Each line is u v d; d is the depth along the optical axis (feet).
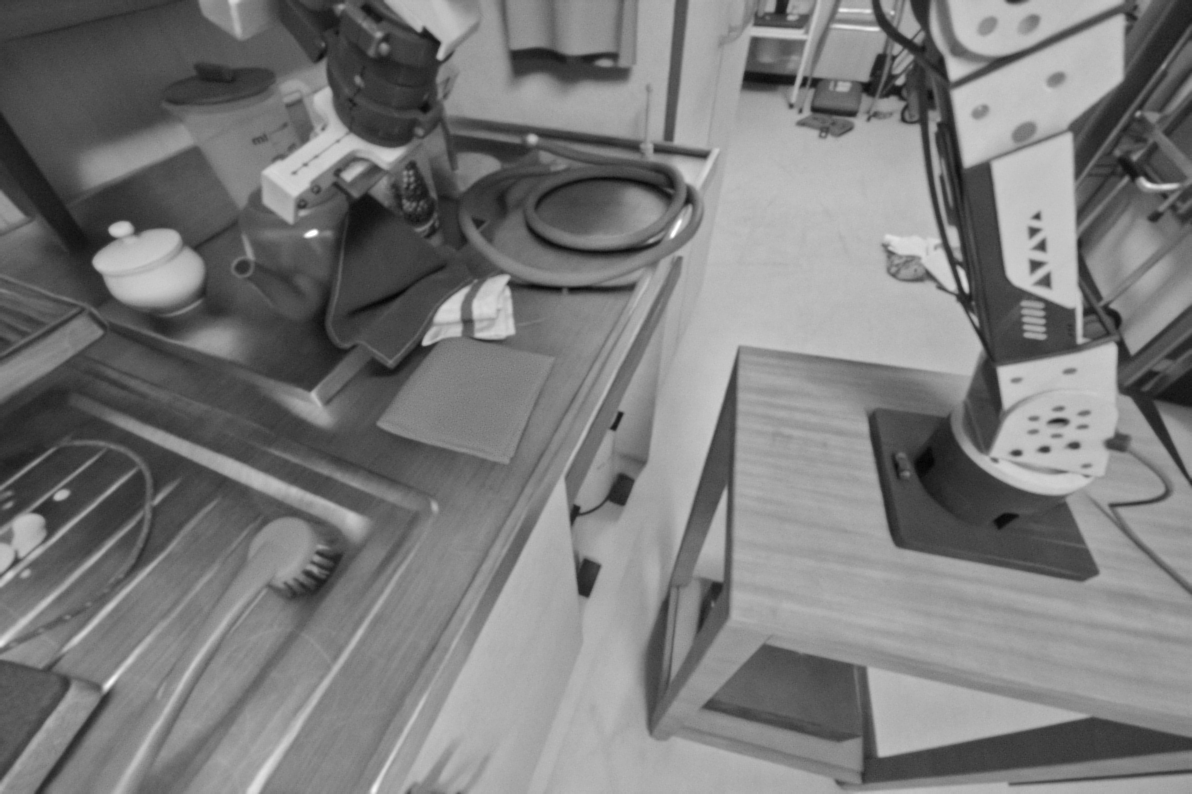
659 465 4.670
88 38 1.589
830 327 5.958
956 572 1.232
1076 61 0.614
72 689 0.858
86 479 1.257
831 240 7.287
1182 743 1.192
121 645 0.981
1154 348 4.859
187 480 1.249
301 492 1.195
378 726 0.870
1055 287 0.809
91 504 1.199
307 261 1.439
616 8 2.084
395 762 0.815
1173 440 4.706
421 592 1.031
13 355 1.020
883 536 1.302
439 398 1.363
